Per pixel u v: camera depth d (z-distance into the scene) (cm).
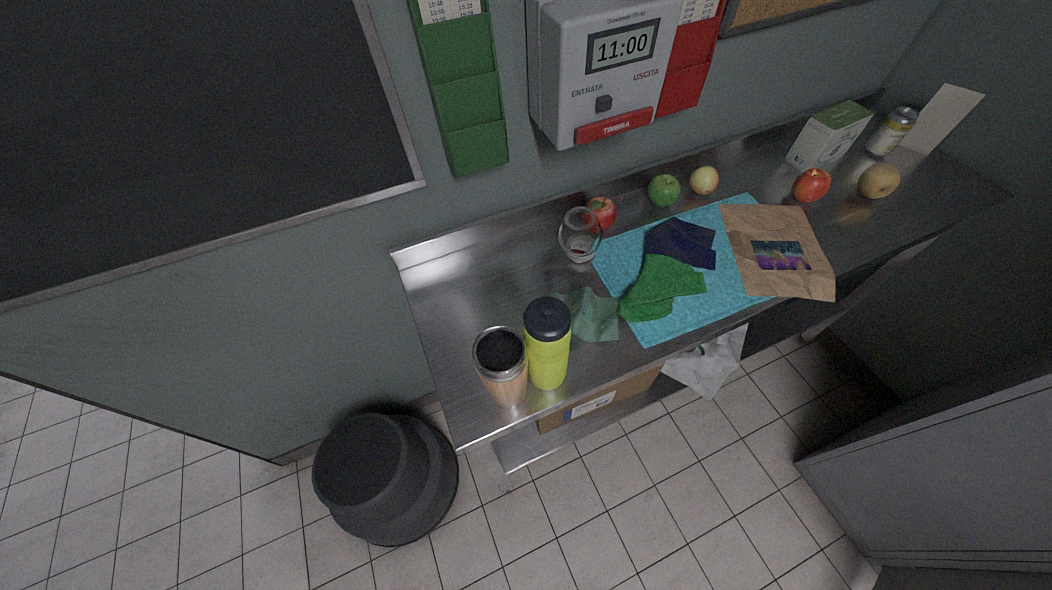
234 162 59.0
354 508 102.8
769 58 90.3
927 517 101.7
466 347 77.6
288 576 128.3
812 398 158.0
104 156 51.8
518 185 88.1
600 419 125.0
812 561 128.3
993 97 97.9
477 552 131.1
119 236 60.2
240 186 62.0
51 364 73.7
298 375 108.2
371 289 94.1
